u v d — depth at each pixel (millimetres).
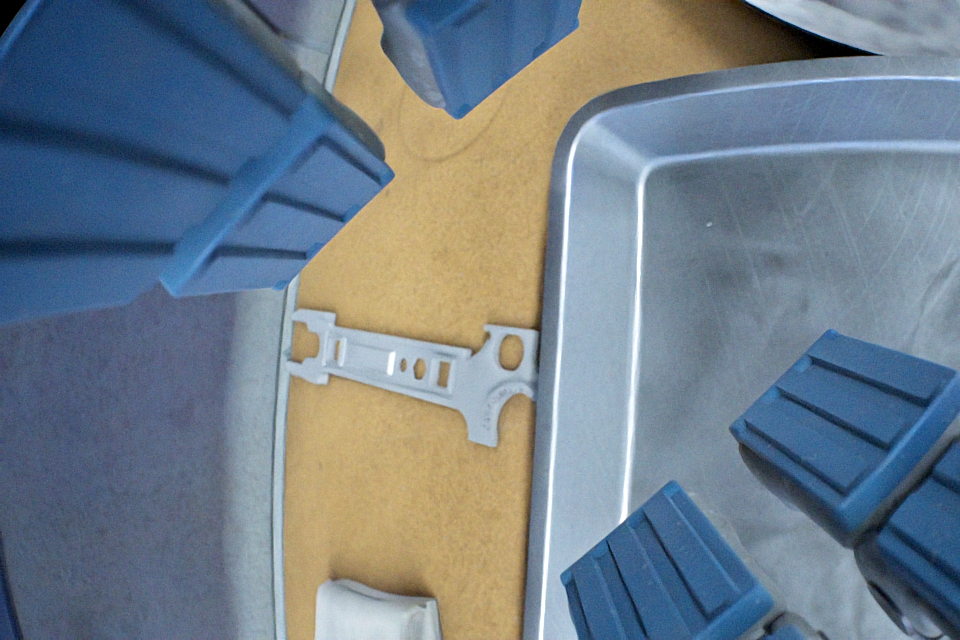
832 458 55
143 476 321
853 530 51
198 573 354
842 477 52
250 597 387
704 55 213
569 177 205
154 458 327
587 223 211
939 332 160
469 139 292
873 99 148
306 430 375
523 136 270
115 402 303
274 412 396
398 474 317
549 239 209
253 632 389
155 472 328
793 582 188
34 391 256
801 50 188
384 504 324
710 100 176
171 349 331
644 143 211
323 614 318
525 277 267
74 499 282
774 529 193
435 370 296
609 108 194
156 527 329
